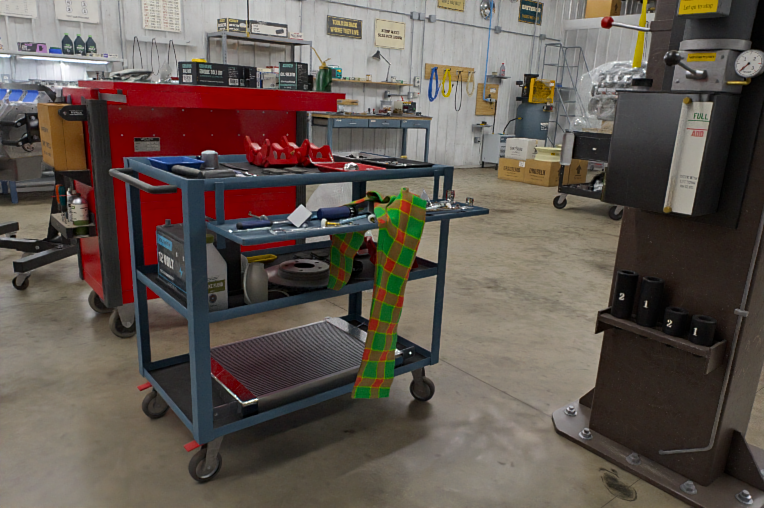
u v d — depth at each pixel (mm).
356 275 2077
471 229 5435
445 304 3391
